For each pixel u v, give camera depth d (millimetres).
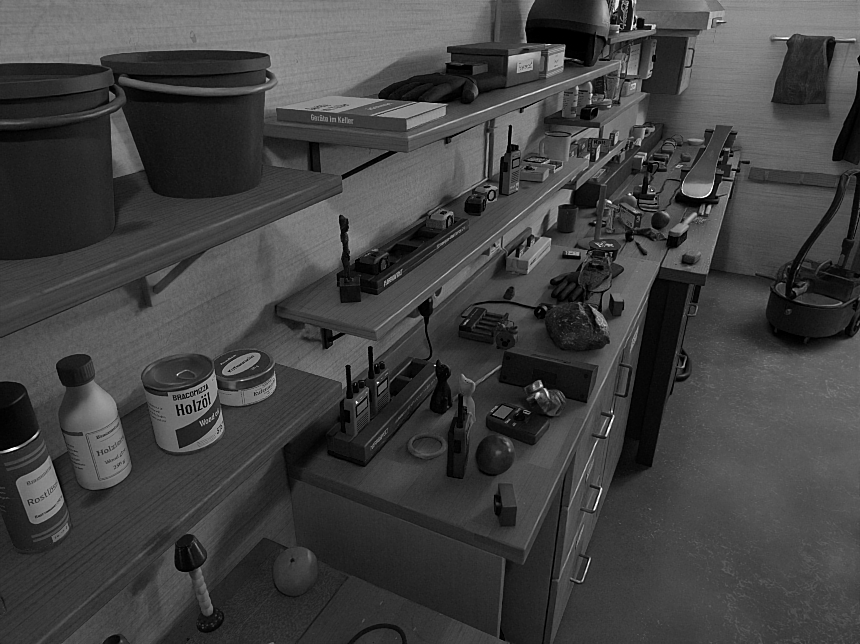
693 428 2789
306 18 989
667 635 1874
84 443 668
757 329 3645
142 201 656
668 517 2305
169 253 549
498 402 1372
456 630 985
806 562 2124
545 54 1433
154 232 569
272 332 1075
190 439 748
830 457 2618
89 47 684
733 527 2263
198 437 753
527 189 1729
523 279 1982
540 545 1541
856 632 1888
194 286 893
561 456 1210
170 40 774
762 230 4224
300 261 1105
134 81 588
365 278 1099
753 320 3748
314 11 1003
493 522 1055
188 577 1010
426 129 874
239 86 629
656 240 2435
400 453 1214
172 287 858
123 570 604
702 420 2844
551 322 1615
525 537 1026
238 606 1017
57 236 510
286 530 1245
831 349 3440
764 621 1919
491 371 1470
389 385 1348
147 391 726
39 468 594
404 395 1300
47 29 641
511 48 1266
